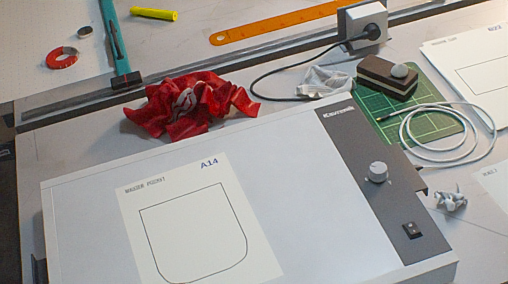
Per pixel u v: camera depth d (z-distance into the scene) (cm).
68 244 111.3
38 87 155.4
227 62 152.8
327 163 117.4
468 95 132.3
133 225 112.3
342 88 137.2
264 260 103.7
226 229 109.2
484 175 118.2
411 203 108.3
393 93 136.2
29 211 126.5
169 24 167.6
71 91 152.6
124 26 169.8
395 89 135.1
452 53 142.7
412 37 151.0
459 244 108.5
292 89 142.9
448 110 131.7
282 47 154.3
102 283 104.6
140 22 170.2
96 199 118.1
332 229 106.7
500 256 105.7
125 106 146.0
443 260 99.5
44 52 166.0
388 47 149.4
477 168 120.0
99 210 116.1
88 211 116.2
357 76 140.8
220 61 152.3
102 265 107.2
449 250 100.7
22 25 177.3
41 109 147.3
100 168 123.7
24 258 118.1
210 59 152.5
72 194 119.8
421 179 113.1
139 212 114.3
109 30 165.4
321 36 155.6
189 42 160.7
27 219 125.0
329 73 141.3
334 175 115.1
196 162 121.4
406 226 104.5
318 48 152.3
